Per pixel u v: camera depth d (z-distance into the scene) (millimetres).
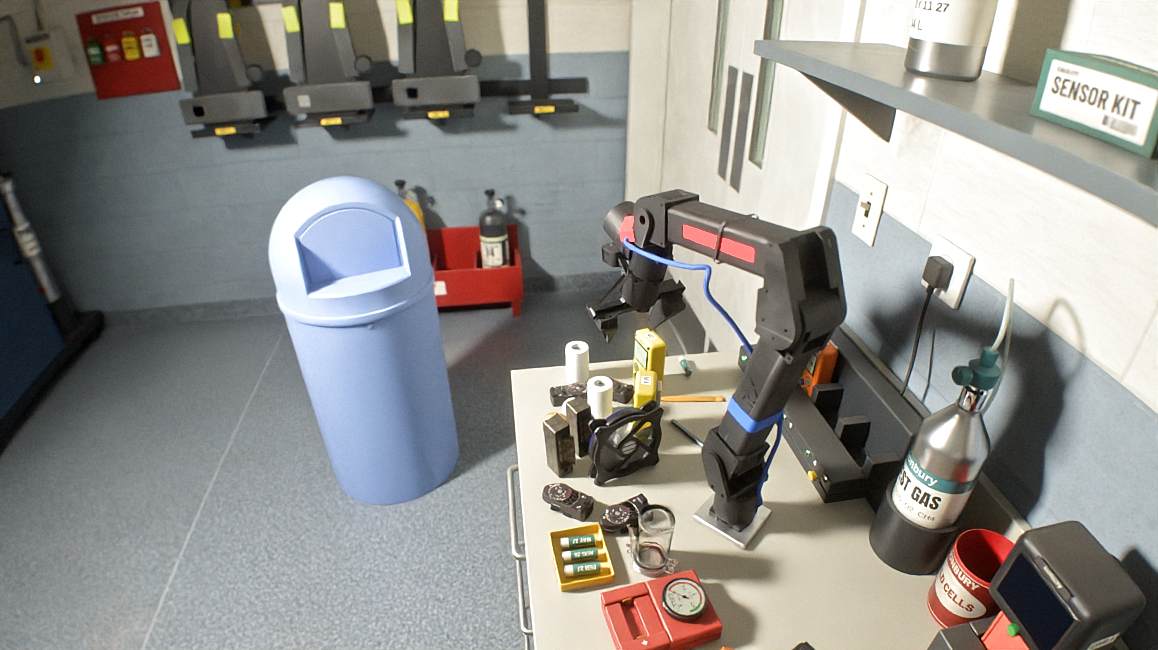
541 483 956
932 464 719
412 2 2292
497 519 2008
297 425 2412
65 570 1779
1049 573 527
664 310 982
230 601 1727
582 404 962
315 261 1643
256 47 2487
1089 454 646
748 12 1801
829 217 1195
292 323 1719
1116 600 486
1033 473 734
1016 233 734
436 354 1938
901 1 896
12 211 2425
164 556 1853
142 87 2470
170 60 2435
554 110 2575
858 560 824
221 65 2312
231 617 1681
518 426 1071
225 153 2705
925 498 742
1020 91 618
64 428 2374
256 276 3055
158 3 2305
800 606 767
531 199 3051
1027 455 743
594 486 950
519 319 3099
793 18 1536
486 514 2026
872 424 956
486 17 2572
